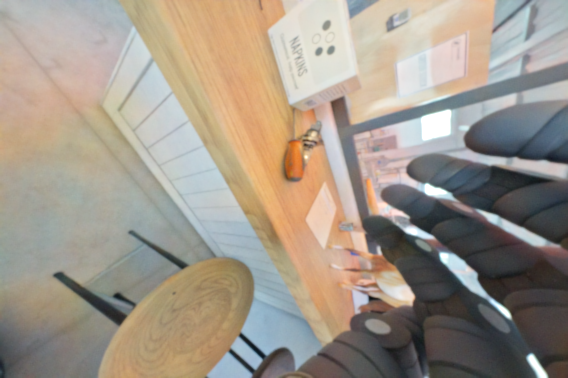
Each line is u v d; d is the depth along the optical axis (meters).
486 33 0.889
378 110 1.281
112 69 0.833
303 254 0.221
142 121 0.697
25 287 0.561
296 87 0.233
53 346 0.590
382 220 0.098
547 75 0.221
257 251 0.839
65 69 0.703
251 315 1.156
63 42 0.708
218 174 0.644
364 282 0.428
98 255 0.709
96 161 0.742
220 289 0.405
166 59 0.124
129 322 0.264
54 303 0.604
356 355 0.054
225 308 0.410
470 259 0.062
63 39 0.710
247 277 0.478
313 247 0.251
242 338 0.655
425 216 0.081
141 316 0.275
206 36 0.133
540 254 0.052
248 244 0.844
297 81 0.229
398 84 1.150
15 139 0.583
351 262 0.443
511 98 3.550
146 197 0.878
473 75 0.983
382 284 0.256
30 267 0.574
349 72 0.196
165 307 0.306
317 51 0.203
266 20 0.224
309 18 0.194
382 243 0.094
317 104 0.271
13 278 0.546
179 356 0.315
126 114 0.723
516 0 3.090
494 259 0.056
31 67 0.632
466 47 0.940
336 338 0.065
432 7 0.924
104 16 0.835
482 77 0.971
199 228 1.029
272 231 0.181
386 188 0.097
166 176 0.865
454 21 0.915
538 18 2.728
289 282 0.228
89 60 0.768
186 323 0.333
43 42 0.664
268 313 1.139
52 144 0.648
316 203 0.283
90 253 0.691
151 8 0.108
